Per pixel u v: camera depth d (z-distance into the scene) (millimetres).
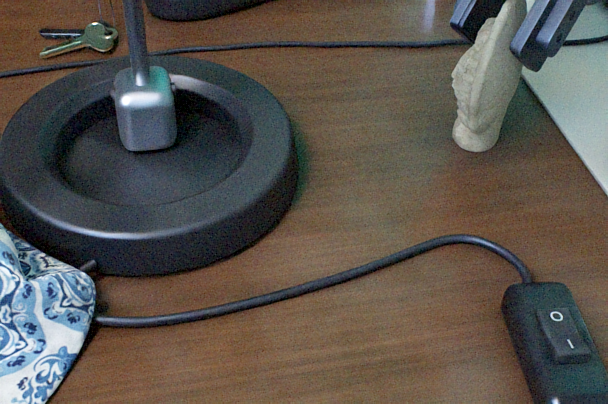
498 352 342
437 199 411
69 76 438
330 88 481
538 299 340
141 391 322
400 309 357
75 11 537
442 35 529
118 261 358
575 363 316
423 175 425
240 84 437
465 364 337
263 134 406
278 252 381
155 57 454
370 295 363
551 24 381
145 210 363
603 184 420
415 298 362
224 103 432
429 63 504
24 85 473
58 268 348
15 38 510
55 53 494
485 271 376
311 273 371
